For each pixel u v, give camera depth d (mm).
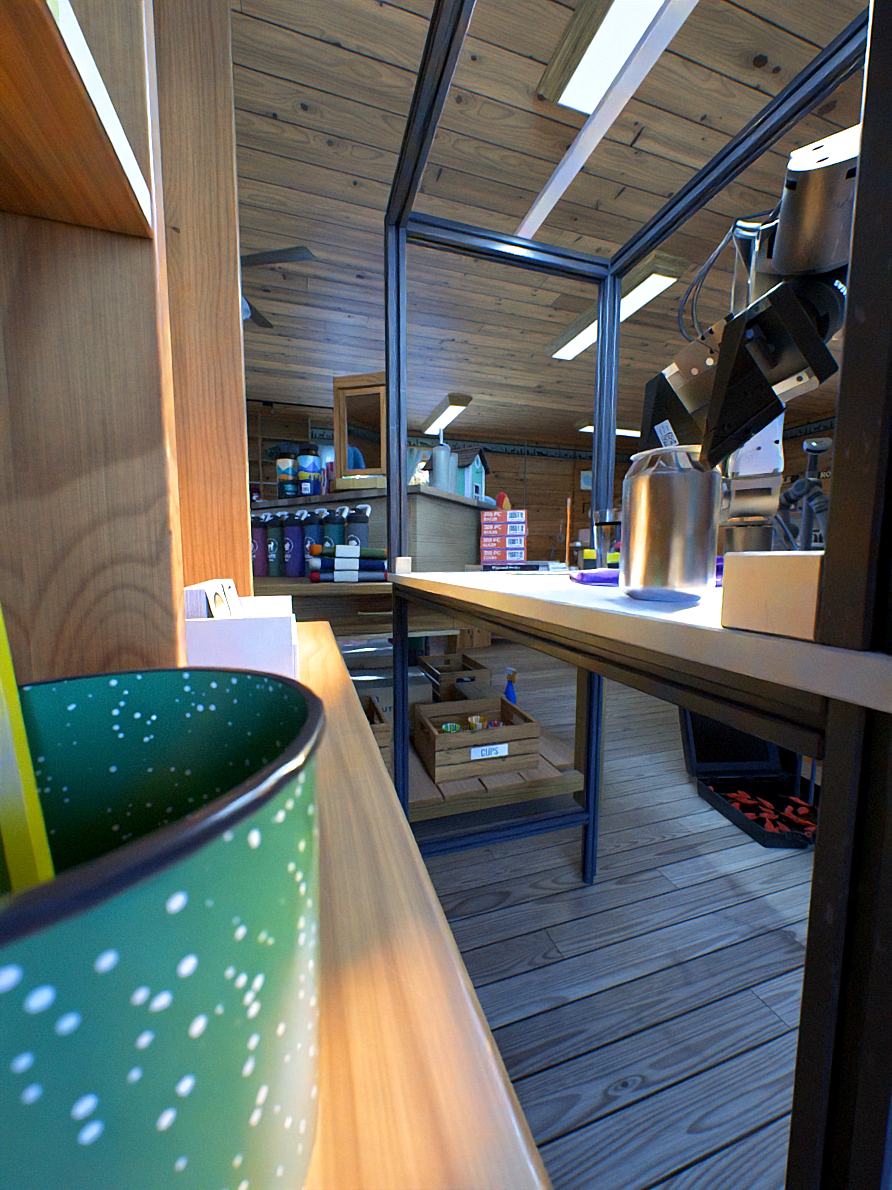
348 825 167
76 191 212
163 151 568
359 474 1525
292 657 358
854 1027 162
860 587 144
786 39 1671
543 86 1806
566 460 7587
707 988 882
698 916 1059
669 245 2771
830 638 152
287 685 94
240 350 615
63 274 235
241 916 50
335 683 357
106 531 251
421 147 701
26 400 235
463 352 4207
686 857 1268
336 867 144
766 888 1148
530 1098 703
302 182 2303
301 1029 65
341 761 220
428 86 609
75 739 99
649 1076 732
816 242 281
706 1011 837
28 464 238
